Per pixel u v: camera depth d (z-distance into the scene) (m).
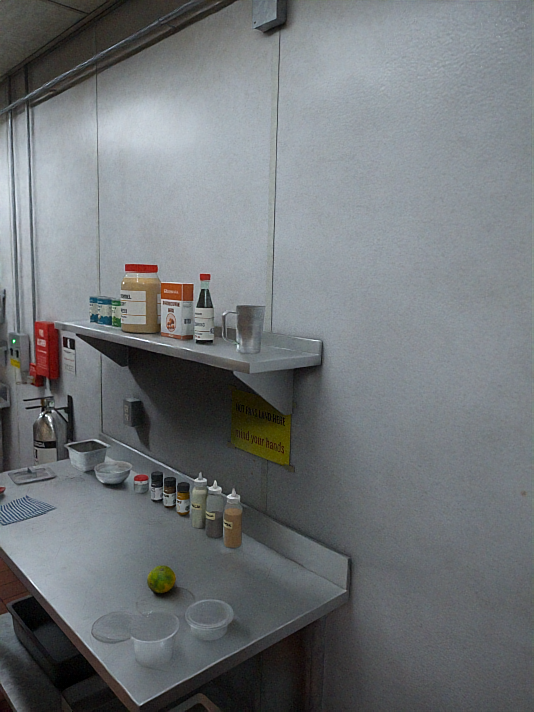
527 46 1.176
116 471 2.503
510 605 1.301
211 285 2.050
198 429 2.185
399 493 1.507
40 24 2.587
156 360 2.375
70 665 2.117
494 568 1.323
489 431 1.305
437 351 1.389
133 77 2.331
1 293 3.749
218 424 2.086
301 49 1.638
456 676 1.422
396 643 1.555
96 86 2.570
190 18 2.015
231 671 2.151
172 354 1.758
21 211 3.392
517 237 1.222
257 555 1.844
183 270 2.174
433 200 1.364
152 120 2.251
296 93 1.666
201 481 2.009
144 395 2.474
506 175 1.229
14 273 3.568
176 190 2.166
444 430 1.392
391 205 1.453
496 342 1.276
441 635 1.445
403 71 1.396
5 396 3.827
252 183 1.841
